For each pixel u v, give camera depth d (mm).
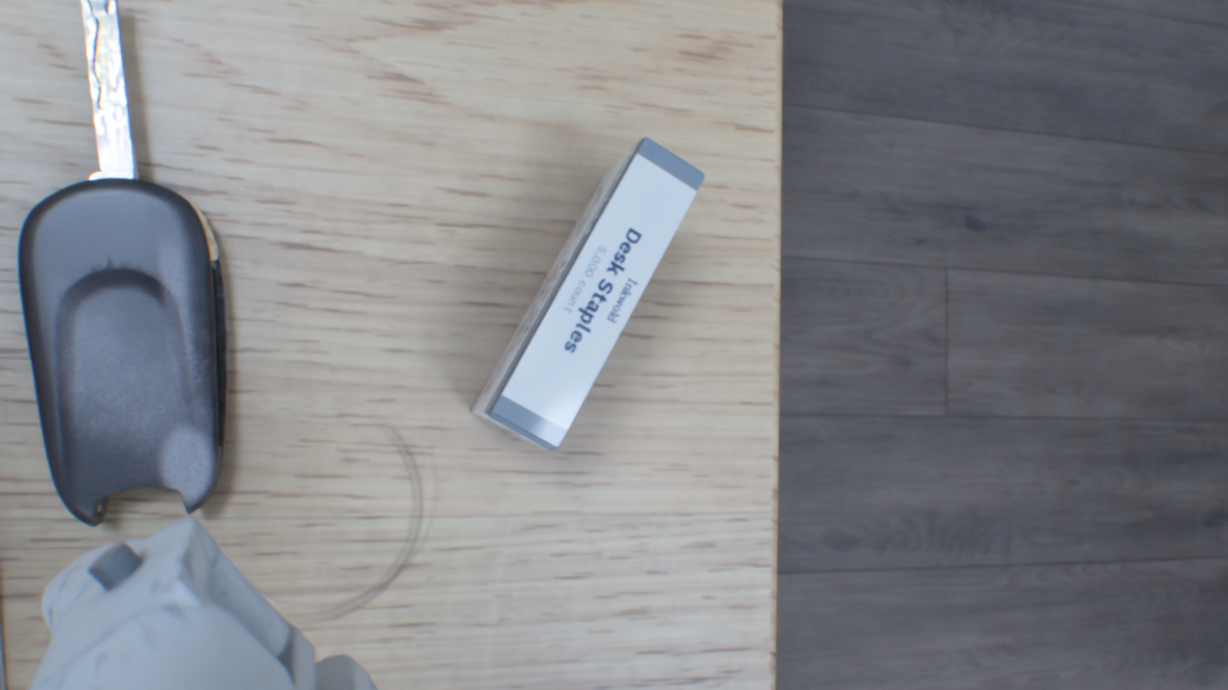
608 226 192
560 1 236
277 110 217
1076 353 1173
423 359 222
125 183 196
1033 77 1179
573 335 189
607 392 233
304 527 213
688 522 237
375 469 218
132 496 204
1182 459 1208
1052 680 1139
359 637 215
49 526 200
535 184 231
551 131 233
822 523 1071
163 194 198
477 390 225
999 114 1163
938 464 1114
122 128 200
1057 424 1160
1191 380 1218
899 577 1093
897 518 1096
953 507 1116
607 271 191
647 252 194
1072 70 1195
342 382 217
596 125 236
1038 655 1136
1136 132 1217
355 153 221
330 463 216
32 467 200
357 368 218
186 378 198
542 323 187
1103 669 1159
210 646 55
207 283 200
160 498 206
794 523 1062
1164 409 1204
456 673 220
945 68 1146
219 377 205
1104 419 1179
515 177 230
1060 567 1151
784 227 1079
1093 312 1183
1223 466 1225
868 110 1115
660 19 242
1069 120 1190
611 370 234
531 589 226
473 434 224
